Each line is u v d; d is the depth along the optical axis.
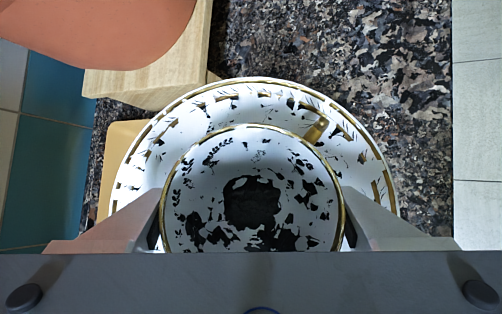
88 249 0.089
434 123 0.365
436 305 0.059
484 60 1.109
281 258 0.070
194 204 0.139
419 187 0.362
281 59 0.470
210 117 0.171
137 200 0.120
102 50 0.320
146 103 0.516
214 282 0.064
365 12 0.421
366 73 0.409
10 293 0.060
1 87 0.424
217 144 0.126
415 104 0.377
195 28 0.372
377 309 0.059
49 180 0.482
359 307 0.059
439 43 0.374
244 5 0.517
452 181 0.350
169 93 0.446
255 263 0.068
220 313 0.058
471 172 1.078
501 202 1.029
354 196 0.122
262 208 0.159
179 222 0.124
